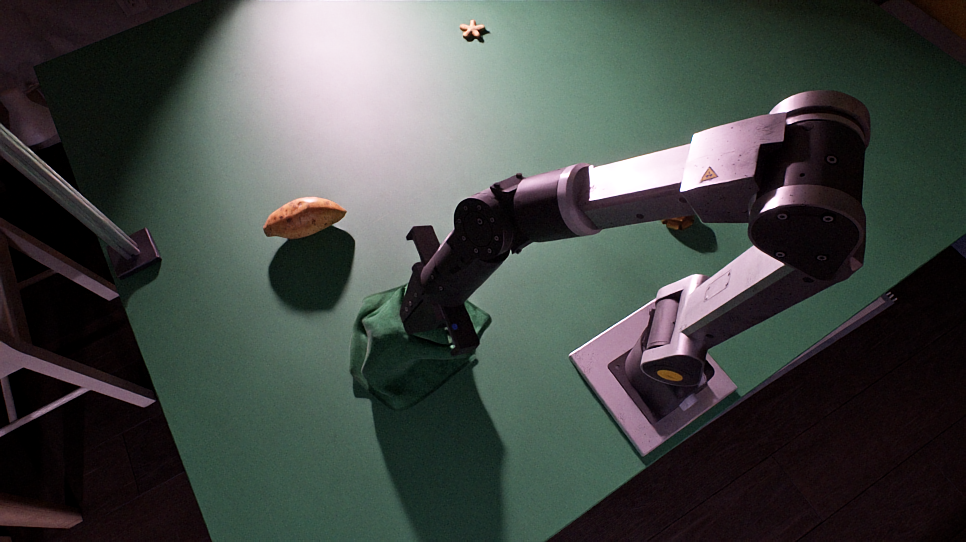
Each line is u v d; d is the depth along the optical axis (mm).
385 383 731
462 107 957
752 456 1467
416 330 657
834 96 358
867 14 1043
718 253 822
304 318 787
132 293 809
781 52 1003
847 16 1041
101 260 1763
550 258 823
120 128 949
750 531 1387
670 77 980
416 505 675
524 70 993
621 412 707
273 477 692
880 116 933
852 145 346
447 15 1060
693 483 1439
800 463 1457
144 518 1424
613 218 438
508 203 495
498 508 672
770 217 344
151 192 888
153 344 773
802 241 351
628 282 804
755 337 763
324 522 669
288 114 956
